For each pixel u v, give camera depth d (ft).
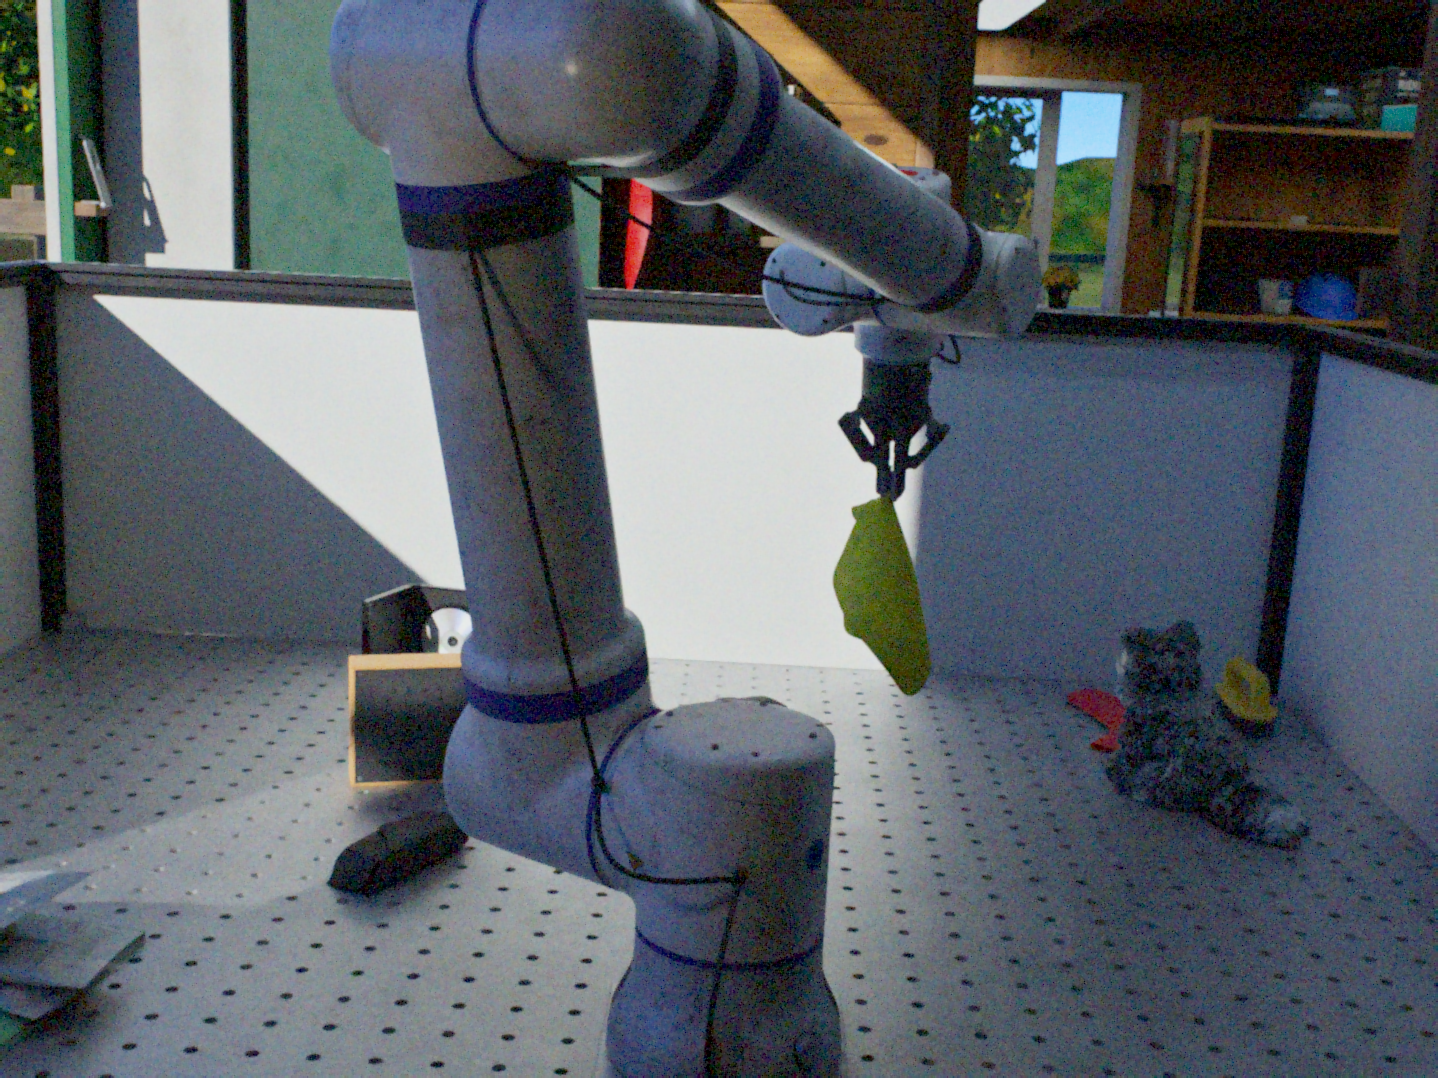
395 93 3.830
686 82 3.569
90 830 5.921
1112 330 7.875
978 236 4.953
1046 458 8.117
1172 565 8.216
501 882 5.653
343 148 9.243
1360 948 5.466
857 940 5.346
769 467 8.166
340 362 8.112
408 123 3.849
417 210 3.944
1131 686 6.780
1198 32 22.050
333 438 8.196
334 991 4.851
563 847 4.500
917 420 6.000
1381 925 5.652
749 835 4.184
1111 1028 4.855
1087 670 8.346
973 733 7.467
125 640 8.265
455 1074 4.436
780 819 4.197
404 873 5.609
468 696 4.544
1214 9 20.470
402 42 3.772
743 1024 4.284
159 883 5.516
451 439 4.195
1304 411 7.955
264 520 8.297
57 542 8.260
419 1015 4.737
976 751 7.226
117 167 9.206
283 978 4.913
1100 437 8.087
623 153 3.655
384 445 8.196
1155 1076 4.600
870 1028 4.790
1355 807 6.767
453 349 4.058
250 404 8.171
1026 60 22.395
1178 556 8.205
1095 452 8.103
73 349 8.136
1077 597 8.265
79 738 6.848
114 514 8.313
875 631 6.166
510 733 4.447
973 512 8.186
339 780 6.520
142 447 8.233
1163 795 6.640
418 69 3.757
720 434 8.137
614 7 3.484
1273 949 5.428
